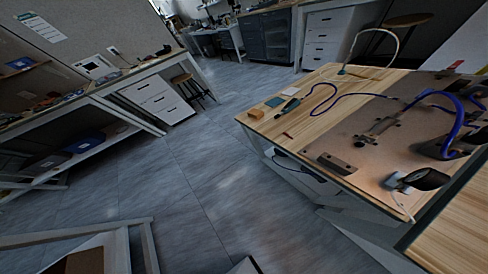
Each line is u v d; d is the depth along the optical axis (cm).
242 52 345.0
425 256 19.7
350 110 38.9
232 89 222.6
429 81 37.8
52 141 168.4
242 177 112.2
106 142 157.8
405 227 25.9
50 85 135.4
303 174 79.7
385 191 24.1
